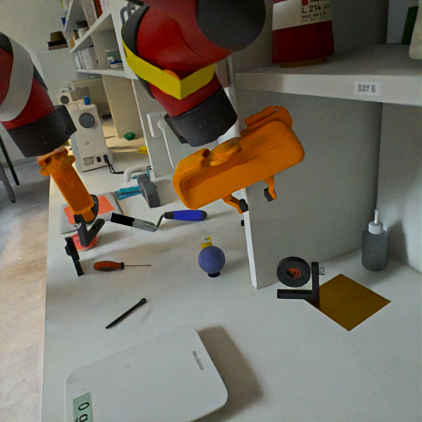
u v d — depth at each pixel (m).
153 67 0.401
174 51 0.371
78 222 0.633
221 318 0.636
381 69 0.320
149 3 0.283
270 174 0.509
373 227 0.663
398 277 0.666
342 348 0.539
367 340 0.546
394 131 0.633
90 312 0.706
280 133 0.473
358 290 0.650
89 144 1.590
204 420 0.468
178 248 0.883
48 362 0.602
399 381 0.478
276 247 0.676
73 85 3.068
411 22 0.409
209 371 0.516
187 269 0.793
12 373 1.546
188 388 0.495
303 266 0.613
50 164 0.602
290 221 0.667
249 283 0.715
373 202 0.739
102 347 0.615
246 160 0.503
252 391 0.496
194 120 0.450
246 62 0.527
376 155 0.697
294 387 0.492
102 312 0.701
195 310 0.666
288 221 0.665
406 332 0.549
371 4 0.577
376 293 0.636
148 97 1.286
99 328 0.660
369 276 0.681
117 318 0.671
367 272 0.692
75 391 0.519
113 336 0.635
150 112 1.307
